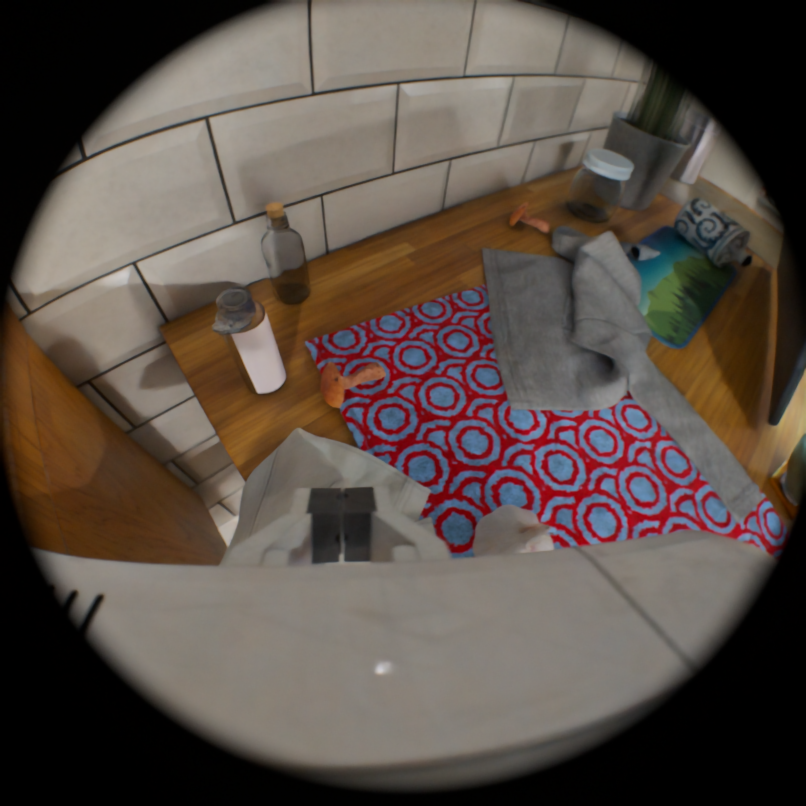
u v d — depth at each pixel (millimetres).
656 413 318
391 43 297
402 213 469
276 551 80
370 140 362
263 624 52
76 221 234
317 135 322
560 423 307
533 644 52
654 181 526
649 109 467
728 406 339
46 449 201
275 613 55
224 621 52
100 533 212
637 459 291
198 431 489
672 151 477
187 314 354
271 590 60
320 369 321
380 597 60
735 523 261
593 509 263
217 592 57
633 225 546
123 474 316
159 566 62
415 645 51
